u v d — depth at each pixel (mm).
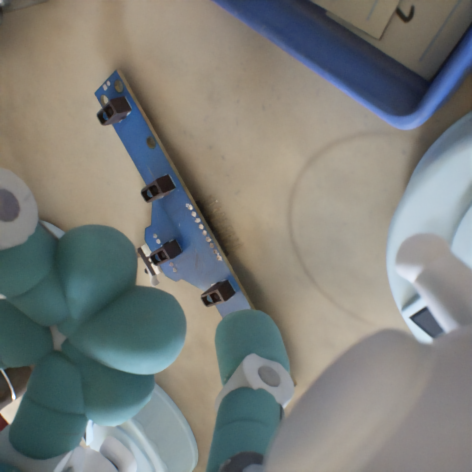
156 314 109
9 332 114
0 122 232
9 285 105
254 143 150
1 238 98
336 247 148
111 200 206
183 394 237
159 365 111
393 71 113
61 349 117
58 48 185
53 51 188
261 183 155
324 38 114
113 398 115
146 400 121
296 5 121
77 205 222
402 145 123
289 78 134
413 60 109
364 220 138
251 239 167
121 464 239
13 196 103
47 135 213
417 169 120
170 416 242
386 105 100
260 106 143
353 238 143
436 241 71
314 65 105
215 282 177
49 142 215
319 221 148
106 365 115
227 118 152
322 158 138
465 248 100
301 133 139
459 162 95
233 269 179
